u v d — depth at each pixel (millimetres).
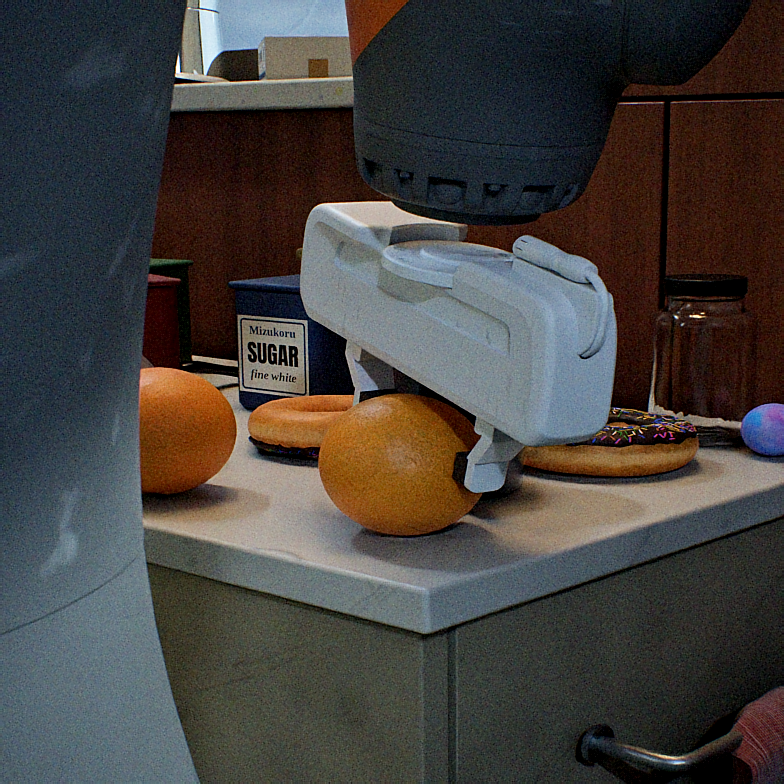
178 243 1403
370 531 754
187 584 775
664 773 831
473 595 678
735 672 868
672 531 782
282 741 749
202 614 772
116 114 202
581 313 627
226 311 1378
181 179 1385
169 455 797
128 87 203
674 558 806
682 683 830
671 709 827
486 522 770
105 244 211
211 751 787
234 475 882
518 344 641
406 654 684
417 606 660
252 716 761
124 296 222
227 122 1334
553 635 741
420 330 701
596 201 1103
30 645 214
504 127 624
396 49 620
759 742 757
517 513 788
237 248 1354
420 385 798
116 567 236
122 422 232
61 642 220
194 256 1392
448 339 683
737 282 935
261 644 747
